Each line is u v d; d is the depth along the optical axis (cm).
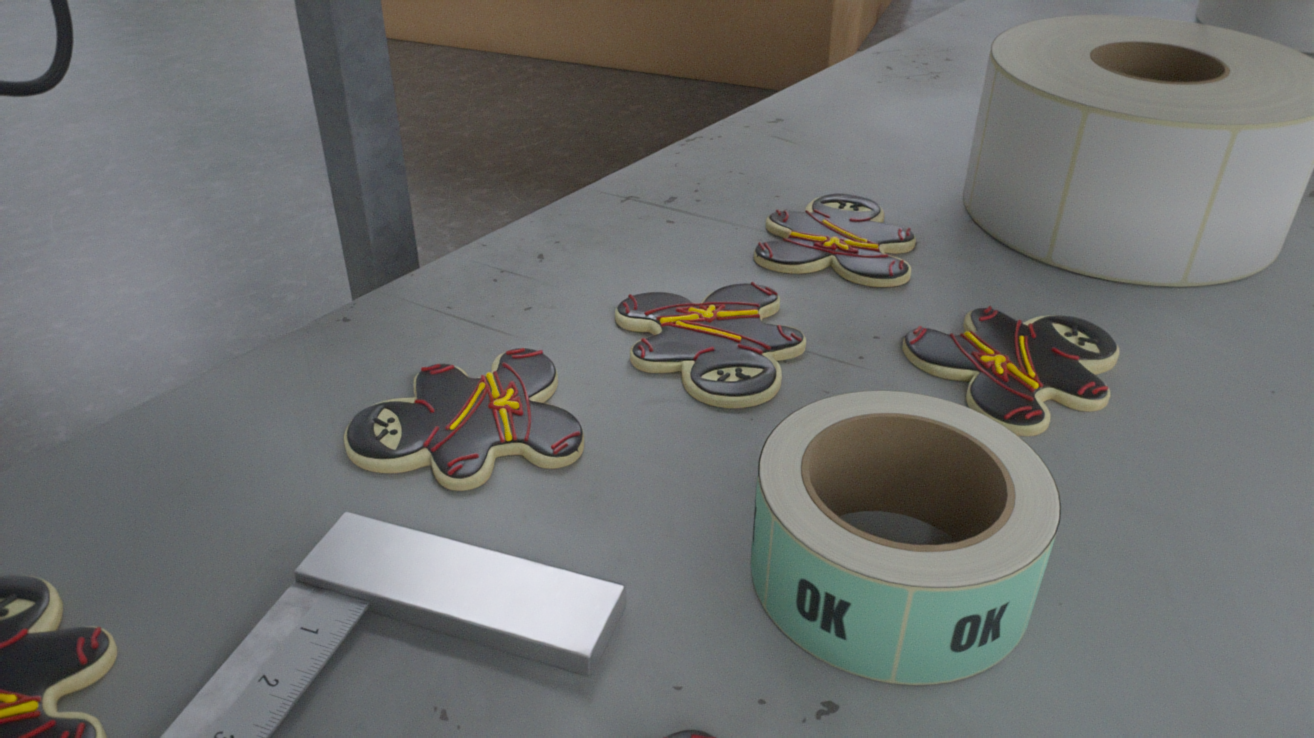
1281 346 57.4
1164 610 41.7
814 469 42.7
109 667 39.1
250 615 41.4
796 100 88.3
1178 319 59.7
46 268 104.8
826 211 69.2
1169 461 49.3
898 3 182.5
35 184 121.0
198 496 47.2
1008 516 38.4
